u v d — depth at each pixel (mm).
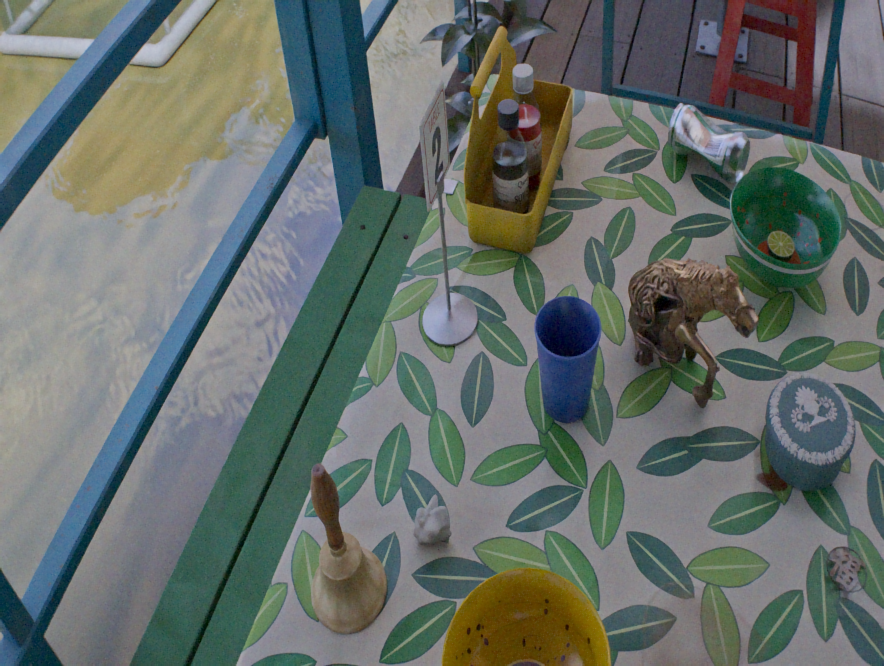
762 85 2292
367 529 914
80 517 1208
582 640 781
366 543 904
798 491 886
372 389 1025
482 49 1861
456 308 1070
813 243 1070
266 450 1376
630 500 905
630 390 990
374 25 1921
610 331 1044
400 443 976
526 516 907
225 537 1287
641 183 1198
